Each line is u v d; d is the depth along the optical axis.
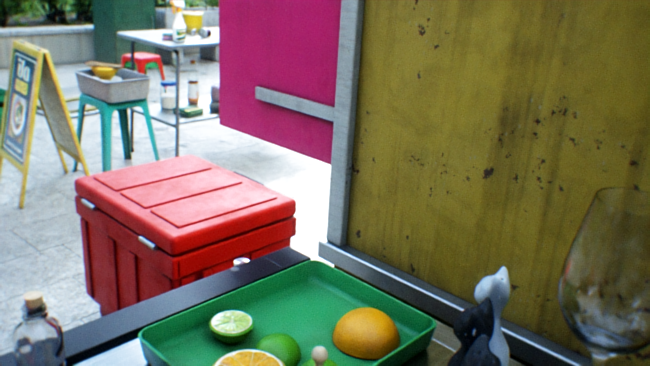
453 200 0.803
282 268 0.805
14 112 3.167
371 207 0.909
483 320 0.507
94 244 2.047
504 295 0.570
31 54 2.994
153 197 1.900
